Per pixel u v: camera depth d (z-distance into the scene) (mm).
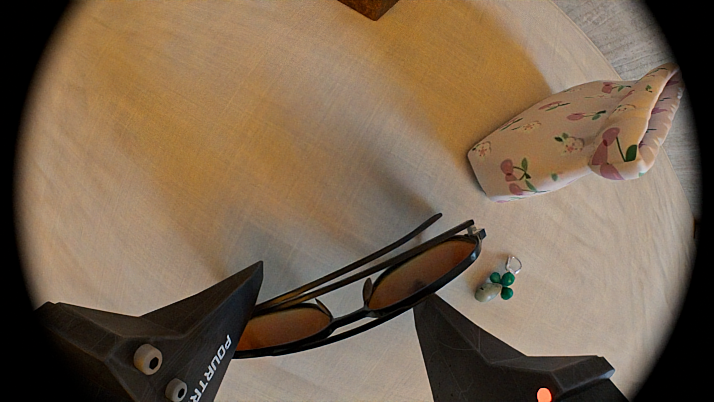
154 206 120
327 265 133
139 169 119
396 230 138
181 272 121
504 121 150
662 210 189
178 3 124
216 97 127
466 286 142
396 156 139
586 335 160
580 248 158
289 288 130
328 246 133
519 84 153
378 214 137
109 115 116
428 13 146
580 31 172
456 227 103
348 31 138
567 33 168
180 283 121
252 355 76
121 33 117
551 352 153
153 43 121
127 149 118
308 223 132
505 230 147
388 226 137
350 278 98
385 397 134
